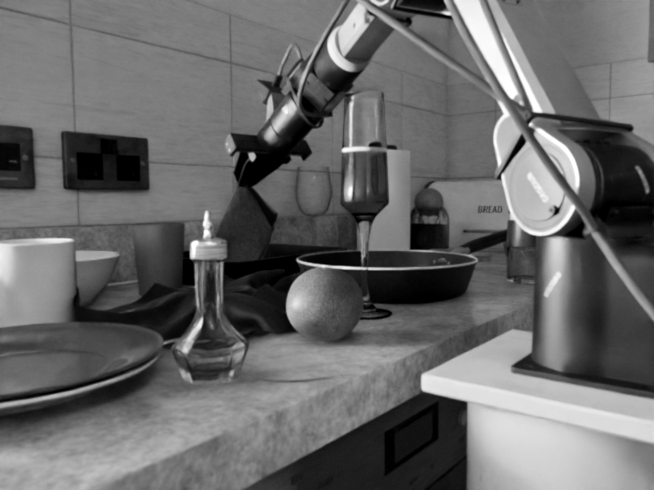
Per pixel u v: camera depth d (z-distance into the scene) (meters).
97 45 0.887
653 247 0.343
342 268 0.711
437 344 0.527
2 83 0.782
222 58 1.084
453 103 1.804
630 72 1.485
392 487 0.511
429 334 0.558
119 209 0.928
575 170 0.338
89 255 0.805
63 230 0.845
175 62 1.001
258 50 1.156
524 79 0.398
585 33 1.554
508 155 0.383
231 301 0.576
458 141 1.802
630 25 1.485
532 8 0.441
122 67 0.922
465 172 1.794
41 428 0.334
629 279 0.318
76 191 0.871
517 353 0.428
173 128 1.004
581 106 0.396
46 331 0.493
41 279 0.543
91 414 0.355
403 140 1.610
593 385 0.347
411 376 0.492
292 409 0.371
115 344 0.465
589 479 0.323
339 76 0.702
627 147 0.377
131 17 0.931
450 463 0.603
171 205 1.007
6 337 0.478
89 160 0.884
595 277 0.355
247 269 0.835
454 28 1.793
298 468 0.408
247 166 0.854
